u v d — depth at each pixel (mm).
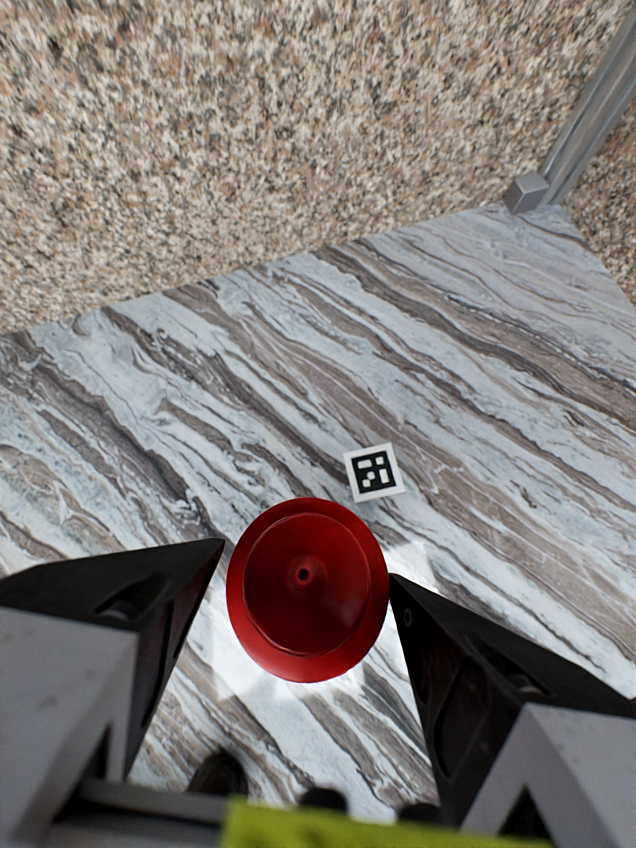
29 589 51
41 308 469
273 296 461
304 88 298
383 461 364
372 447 371
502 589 309
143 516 376
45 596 50
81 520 383
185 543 94
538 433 354
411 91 318
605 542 312
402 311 427
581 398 361
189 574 72
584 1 280
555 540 318
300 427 389
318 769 281
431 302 426
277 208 406
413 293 434
